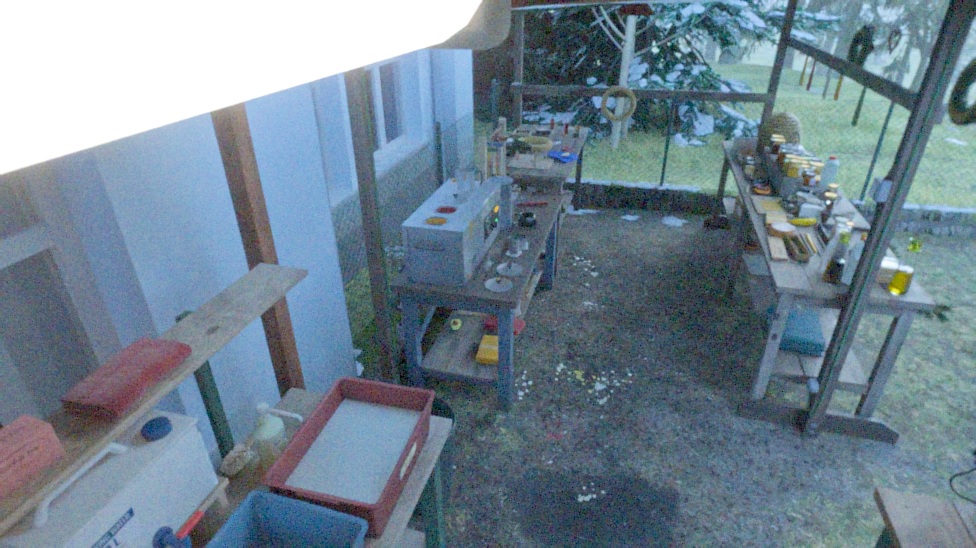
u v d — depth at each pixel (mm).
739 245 3718
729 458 2613
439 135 3769
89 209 1369
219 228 1711
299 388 1894
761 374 2746
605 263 4417
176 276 1569
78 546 916
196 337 1284
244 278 1538
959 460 2581
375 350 3083
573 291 4029
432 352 3065
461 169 3017
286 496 1330
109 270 1456
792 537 2241
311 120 2119
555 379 3147
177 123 1509
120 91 65
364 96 2253
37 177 1313
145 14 62
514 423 2841
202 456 1176
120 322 1546
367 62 142
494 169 3692
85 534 926
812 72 3688
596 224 5118
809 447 2666
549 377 3165
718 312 3748
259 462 1560
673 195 5288
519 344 3455
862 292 2309
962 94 2563
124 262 1424
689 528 2285
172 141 1500
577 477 2528
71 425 1033
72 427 1028
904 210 4777
